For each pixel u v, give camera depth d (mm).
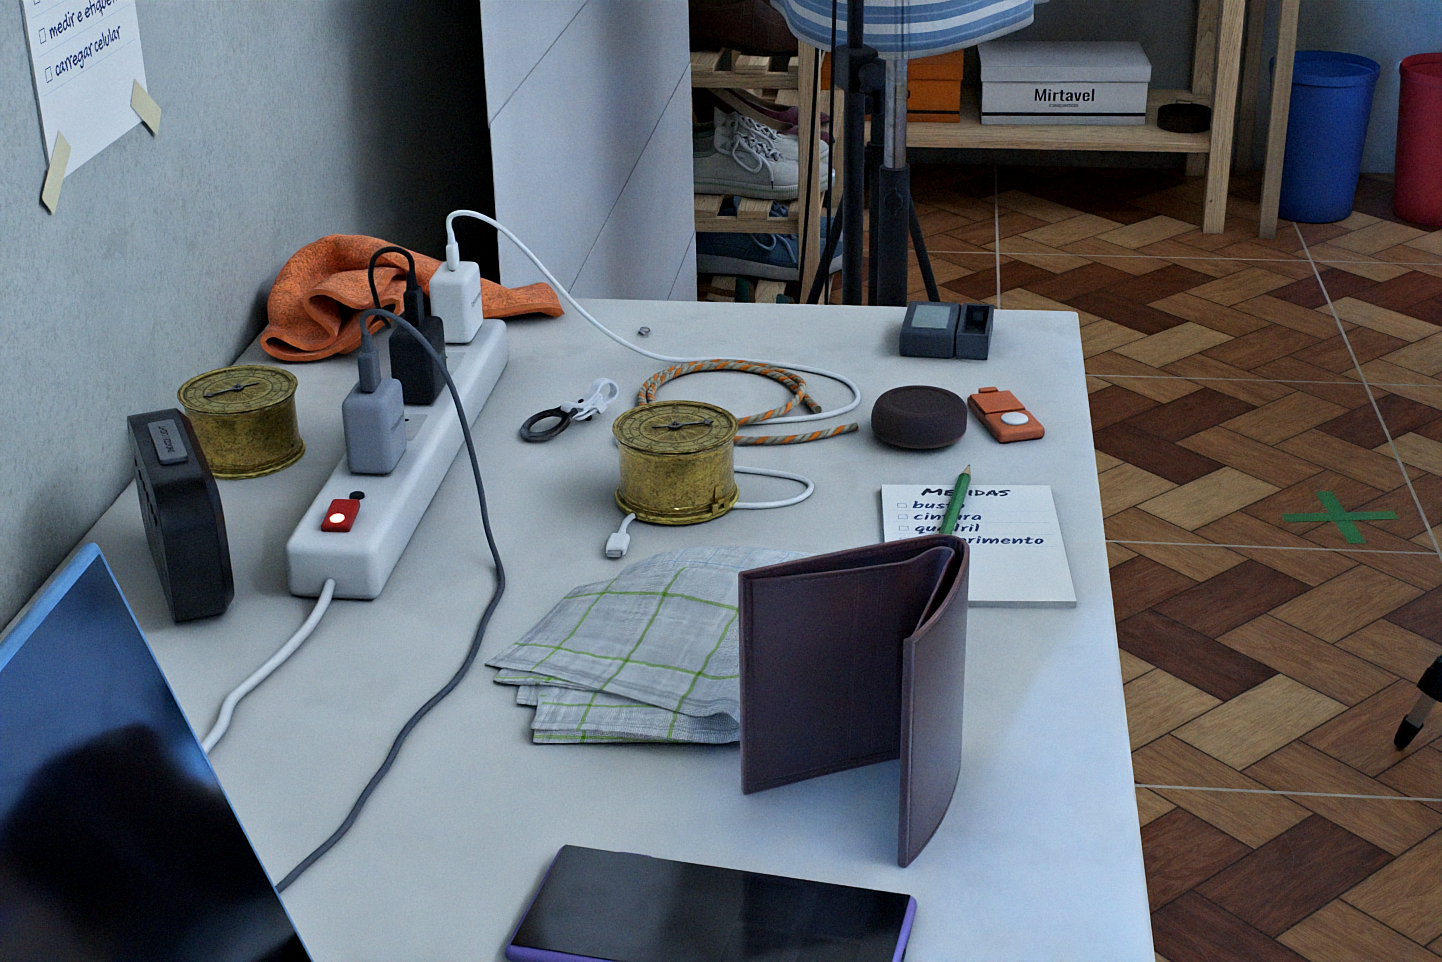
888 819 892
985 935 818
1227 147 3791
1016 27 2058
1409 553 2681
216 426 1209
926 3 1968
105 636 654
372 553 1067
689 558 1058
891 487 1186
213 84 1362
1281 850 2094
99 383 1196
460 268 1319
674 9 2635
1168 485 2880
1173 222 3936
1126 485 2882
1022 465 1219
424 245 1924
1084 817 891
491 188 2194
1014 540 1122
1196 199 4064
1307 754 2254
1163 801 2178
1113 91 3898
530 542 1139
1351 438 3014
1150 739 2288
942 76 3917
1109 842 874
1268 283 3619
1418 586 2599
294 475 1224
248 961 688
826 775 924
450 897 847
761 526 1152
